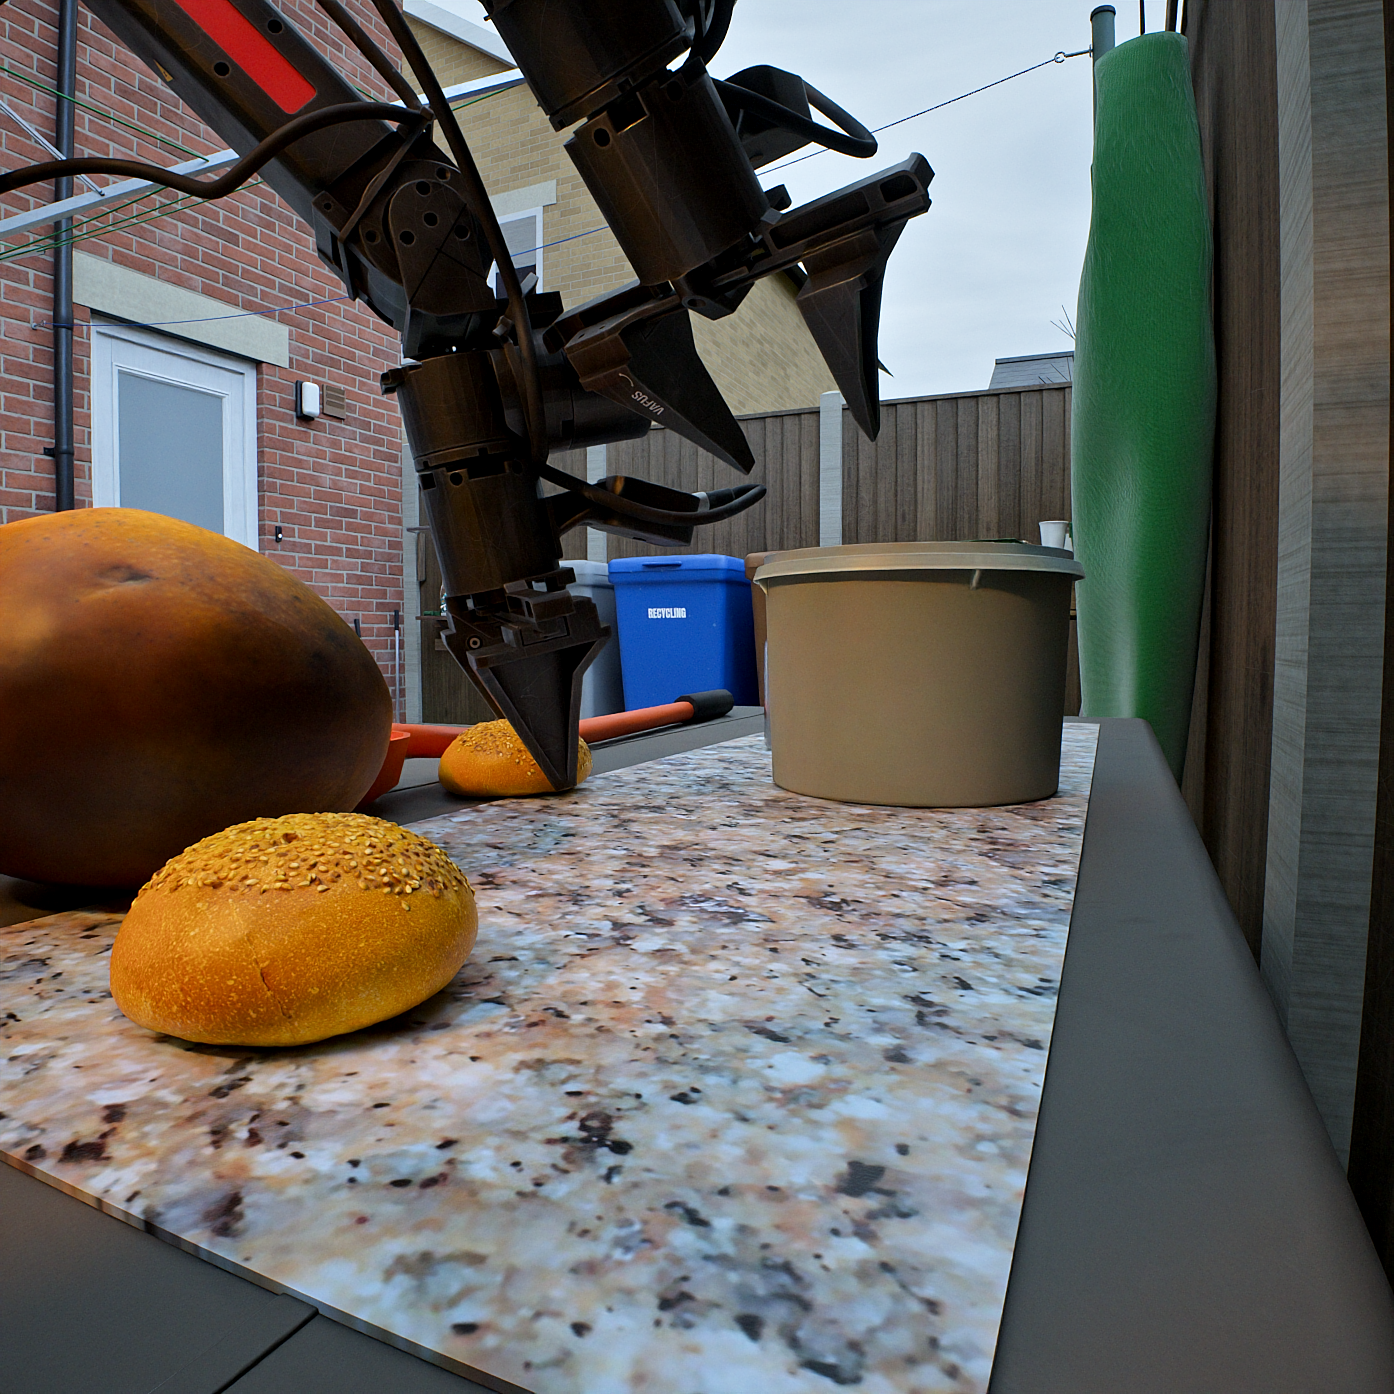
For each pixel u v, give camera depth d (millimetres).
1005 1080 154
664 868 301
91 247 3710
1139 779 499
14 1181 123
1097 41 1867
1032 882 281
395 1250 109
